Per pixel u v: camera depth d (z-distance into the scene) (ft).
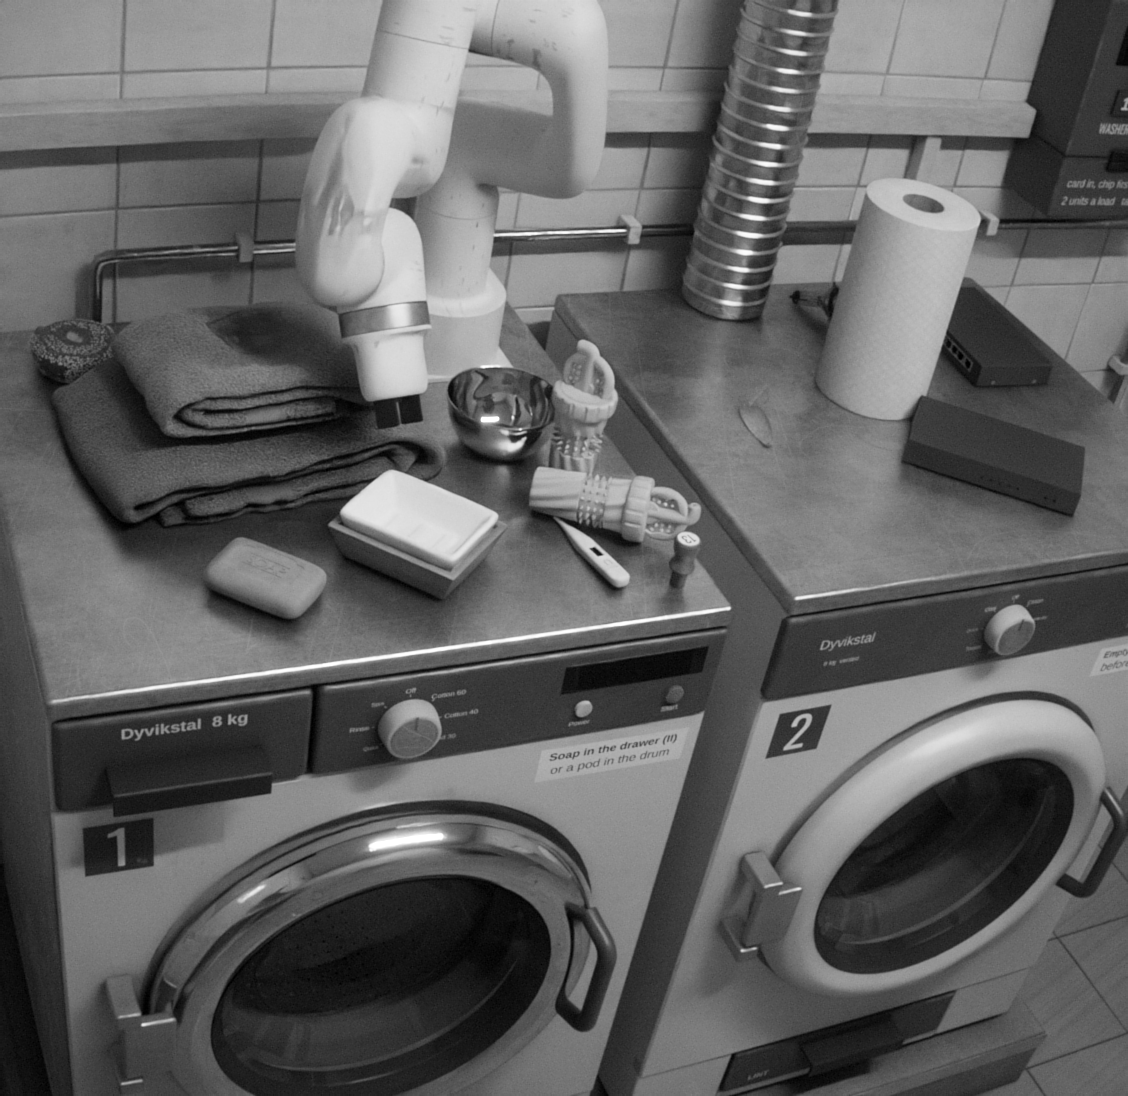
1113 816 5.974
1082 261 7.437
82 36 5.105
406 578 4.606
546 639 4.564
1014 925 6.689
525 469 5.202
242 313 4.950
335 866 4.624
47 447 4.911
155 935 4.708
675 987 5.934
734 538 5.156
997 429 5.690
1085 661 5.685
